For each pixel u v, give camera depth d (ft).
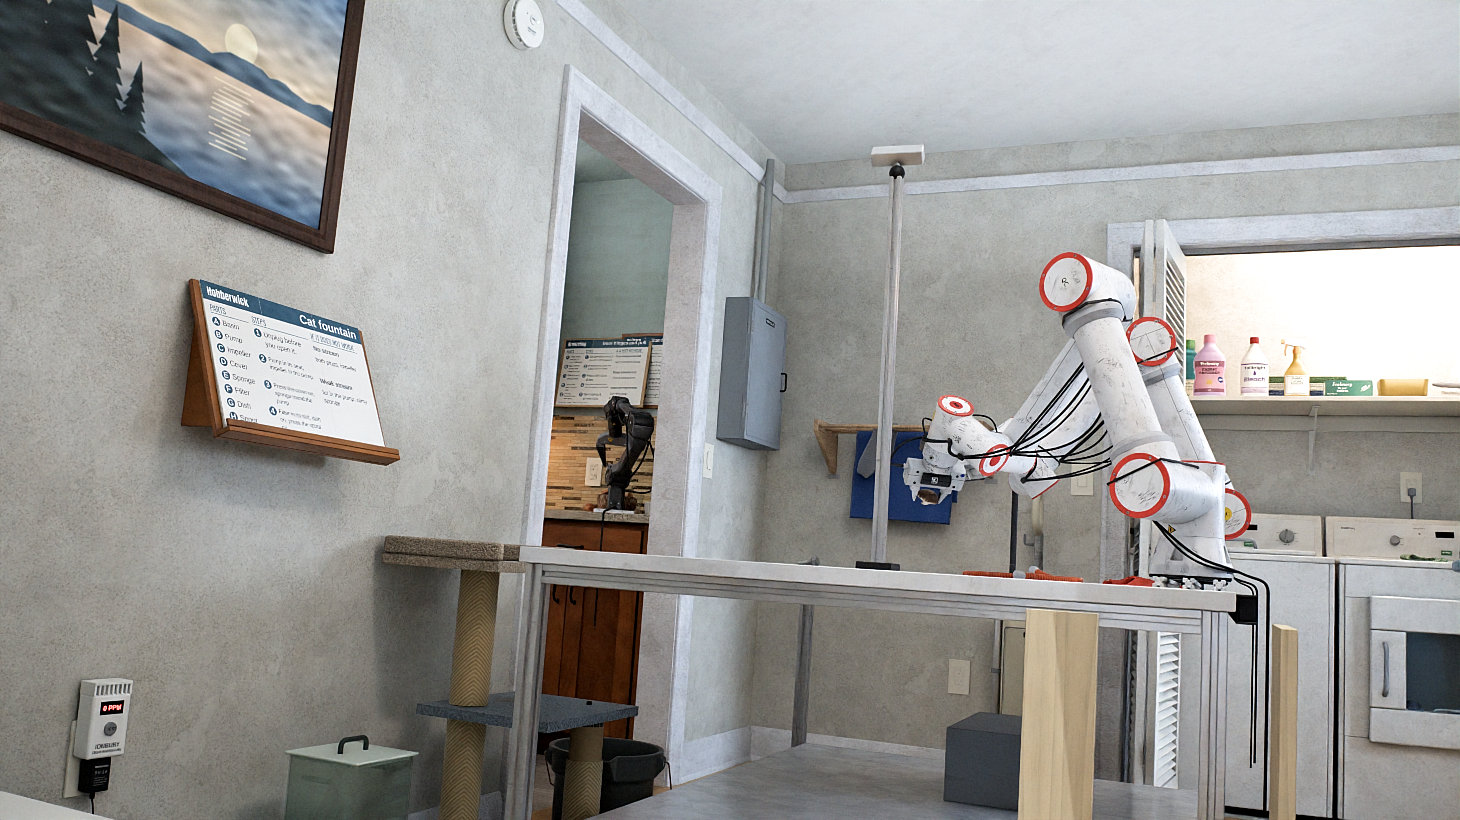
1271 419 15.555
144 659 6.404
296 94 7.388
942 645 13.830
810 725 14.343
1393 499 14.860
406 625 8.499
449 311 8.947
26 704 5.747
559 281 10.338
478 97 9.261
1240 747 12.835
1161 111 13.024
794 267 15.386
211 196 6.735
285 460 7.387
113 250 6.205
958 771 8.772
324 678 7.717
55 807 4.175
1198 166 13.379
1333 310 15.497
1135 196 13.699
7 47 5.583
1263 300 15.884
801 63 12.473
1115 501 6.635
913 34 11.615
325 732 7.725
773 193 15.198
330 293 7.750
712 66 12.703
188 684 6.684
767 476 15.089
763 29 11.737
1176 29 11.086
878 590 6.047
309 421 7.080
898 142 14.563
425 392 8.687
